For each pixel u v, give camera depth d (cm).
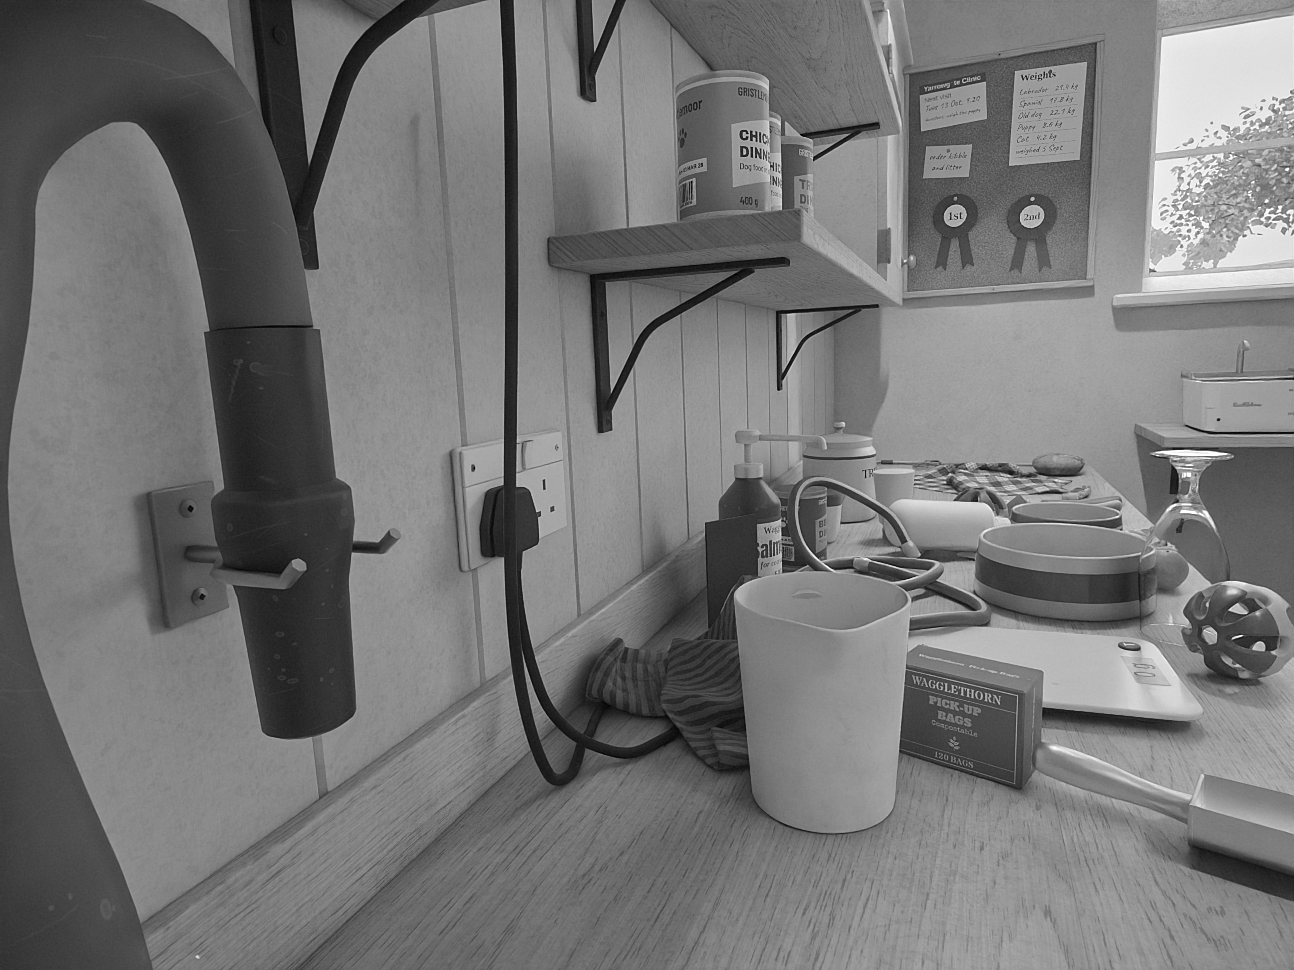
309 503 30.1
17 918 18.2
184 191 28.1
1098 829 47.7
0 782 18.1
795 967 38.0
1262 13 194.6
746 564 87.6
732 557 86.5
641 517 84.3
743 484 91.2
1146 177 177.0
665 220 89.3
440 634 51.9
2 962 18.1
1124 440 186.7
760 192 61.2
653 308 86.4
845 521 136.0
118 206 31.6
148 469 33.0
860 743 47.1
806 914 41.6
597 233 62.2
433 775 49.1
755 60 101.6
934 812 50.2
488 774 54.9
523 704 50.8
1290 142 196.8
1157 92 205.0
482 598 56.3
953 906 41.7
